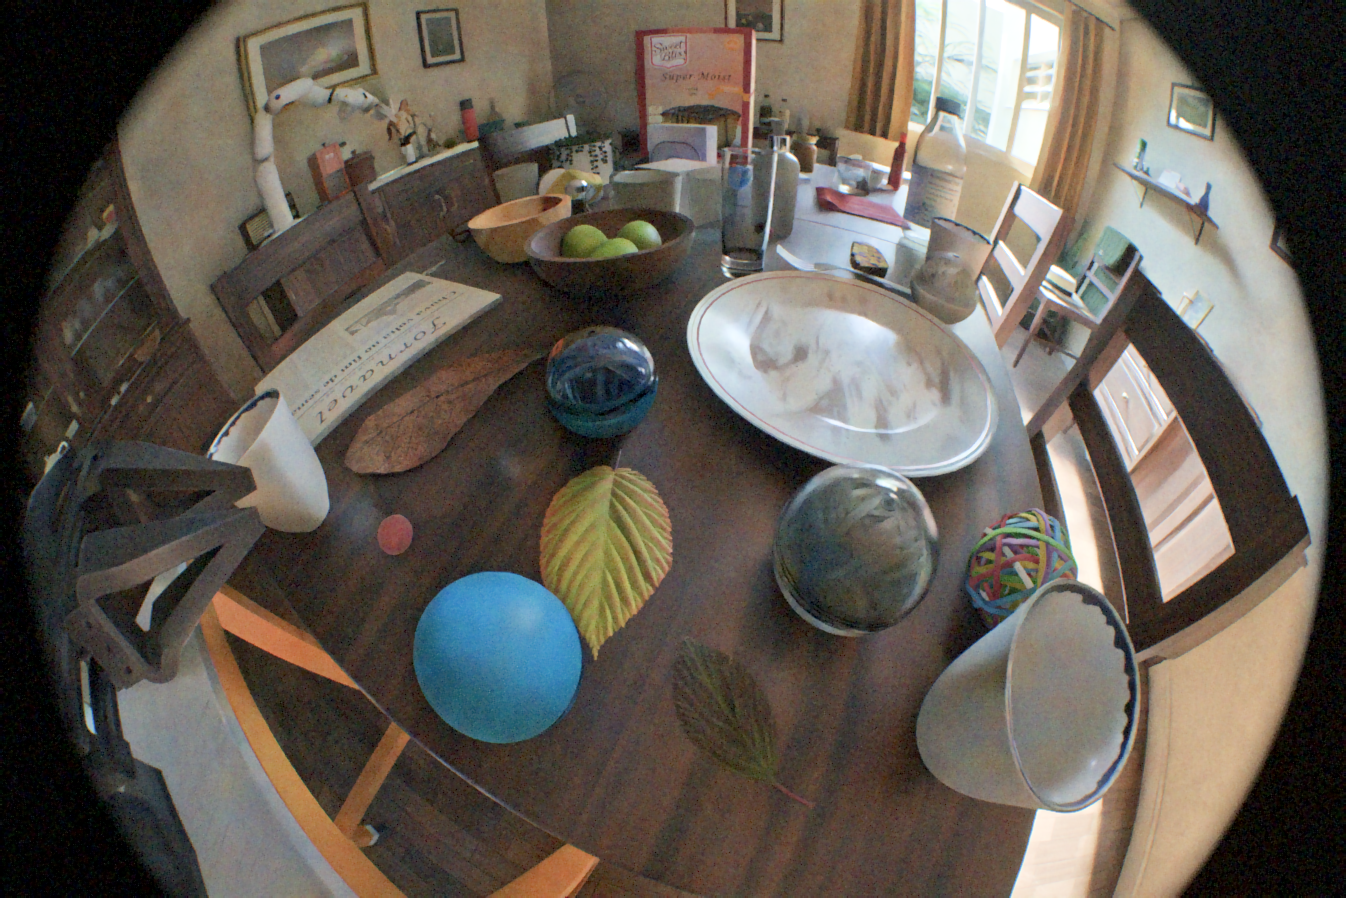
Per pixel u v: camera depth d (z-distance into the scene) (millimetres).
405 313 384
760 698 160
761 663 171
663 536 212
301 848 83
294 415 288
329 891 71
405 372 321
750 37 601
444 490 236
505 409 279
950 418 250
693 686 164
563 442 257
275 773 122
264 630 293
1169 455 590
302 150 880
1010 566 139
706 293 373
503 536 216
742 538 212
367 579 197
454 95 1445
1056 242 431
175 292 610
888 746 141
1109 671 76
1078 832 387
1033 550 133
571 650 134
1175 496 543
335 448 266
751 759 142
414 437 261
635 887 545
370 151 1103
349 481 244
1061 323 1499
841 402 266
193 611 60
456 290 404
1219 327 384
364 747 685
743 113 789
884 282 393
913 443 235
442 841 570
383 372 312
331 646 169
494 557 208
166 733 82
